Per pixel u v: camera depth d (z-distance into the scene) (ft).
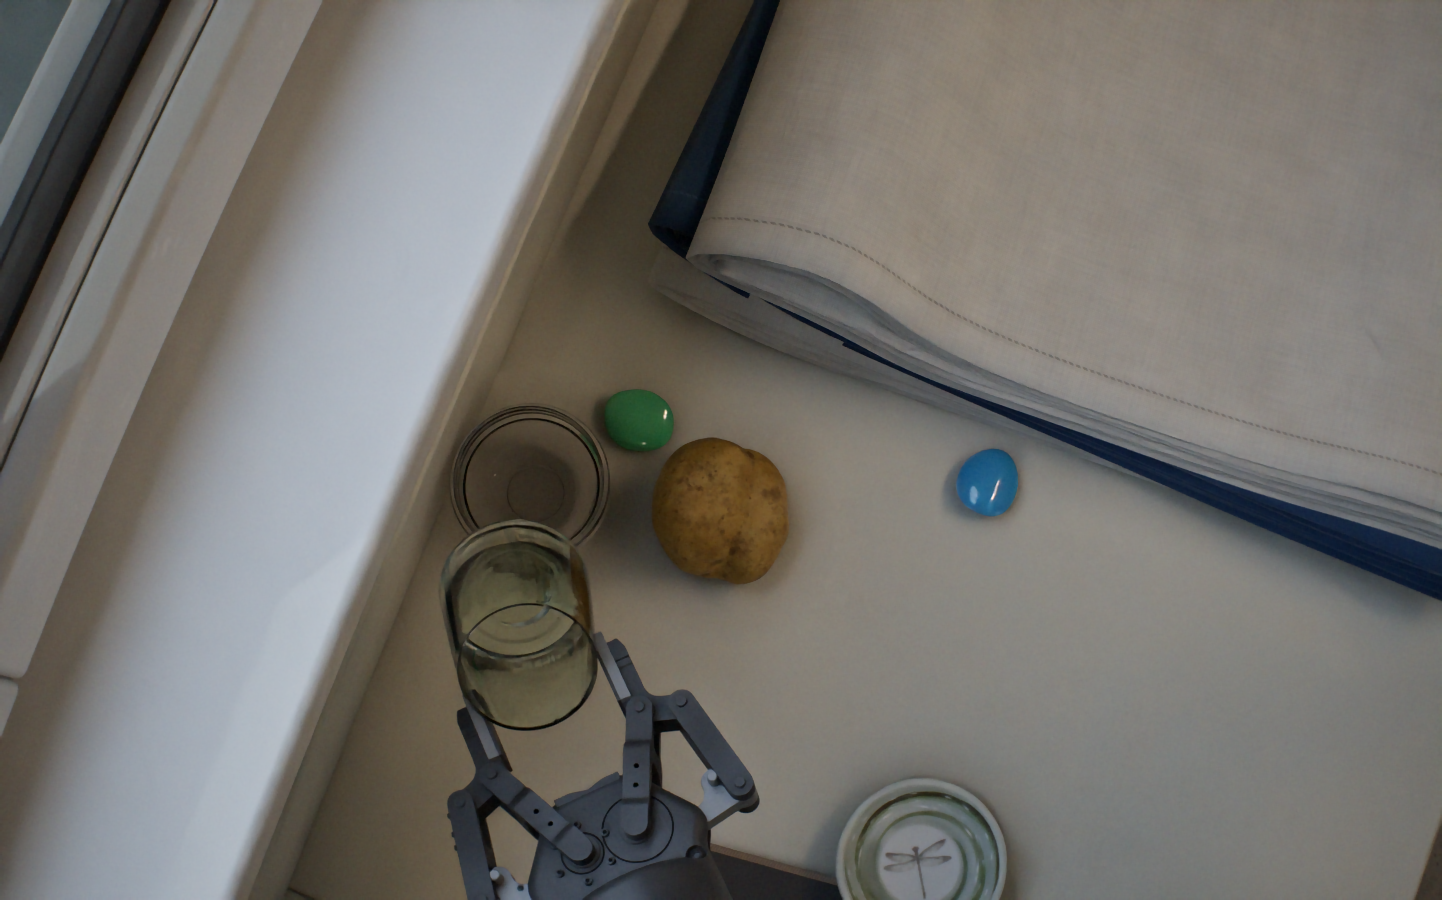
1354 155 3.657
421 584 3.679
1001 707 3.626
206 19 2.370
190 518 2.575
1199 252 3.637
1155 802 3.589
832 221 3.382
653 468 3.717
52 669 2.538
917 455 3.717
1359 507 3.481
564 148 3.569
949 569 3.676
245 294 2.632
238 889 2.494
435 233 2.646
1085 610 3.659
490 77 2.687
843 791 3.600
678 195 3.523
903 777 3.604
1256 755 3.603
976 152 3.562
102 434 2.383
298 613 2.550
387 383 2.607
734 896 3.553
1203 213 3.653
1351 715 3.614
